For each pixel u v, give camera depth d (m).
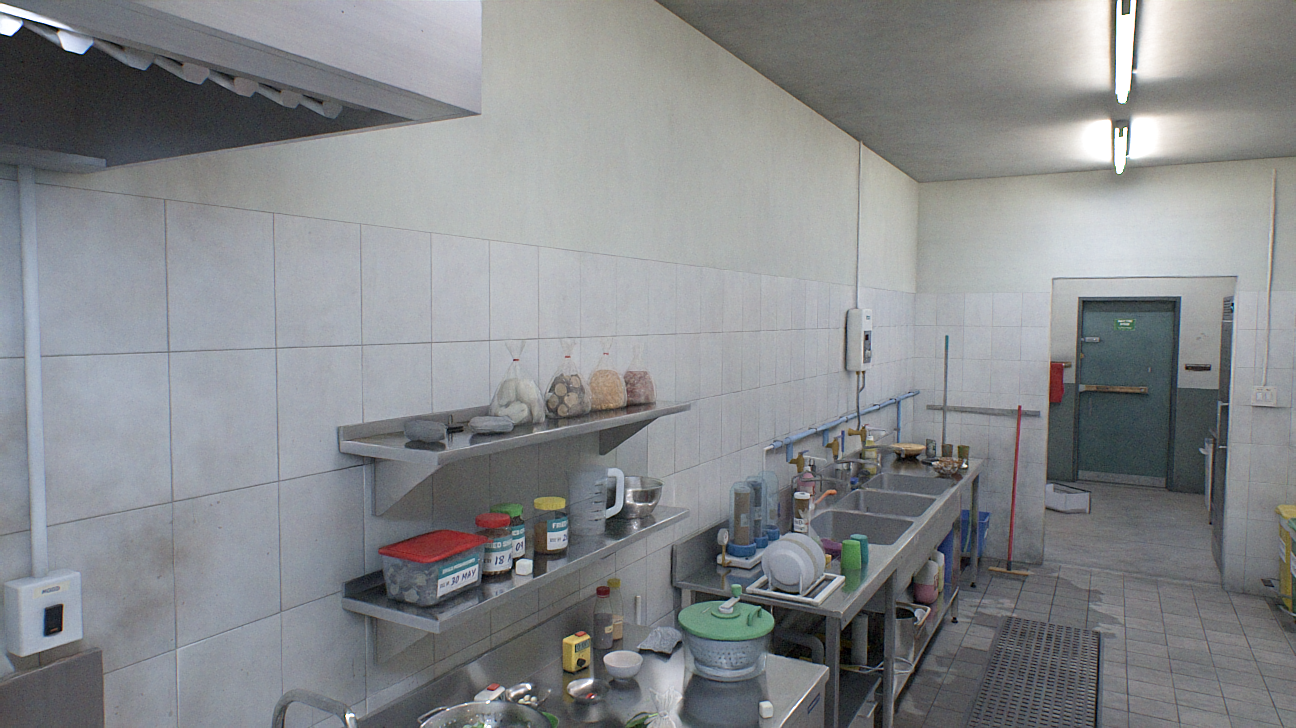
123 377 1.288
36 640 1.151
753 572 3.058
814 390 4.291
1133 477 8.886
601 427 2.004
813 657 3.472
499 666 2.087
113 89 1.145
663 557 2.886
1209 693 3.980
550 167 2.236
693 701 2.054
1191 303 8.461
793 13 2.803
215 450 1.425
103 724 1.260
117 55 0.690
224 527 1.445
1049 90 3.730
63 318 1.211
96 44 0.706
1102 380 8.992
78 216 1.224
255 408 1.489
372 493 1.722
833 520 4.048
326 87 0.741
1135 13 2.780
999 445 6.138
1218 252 5.417
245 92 0.777
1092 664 4.305
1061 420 9.107
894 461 5.423
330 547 1.644
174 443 1.362
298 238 1.555
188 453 1.383
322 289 1.606
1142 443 8.831
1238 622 4.915
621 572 2.638
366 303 1.702
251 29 0.615
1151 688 4.029
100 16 0.566
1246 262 5.346
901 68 3.416
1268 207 5.276
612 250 2.525
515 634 2.172
